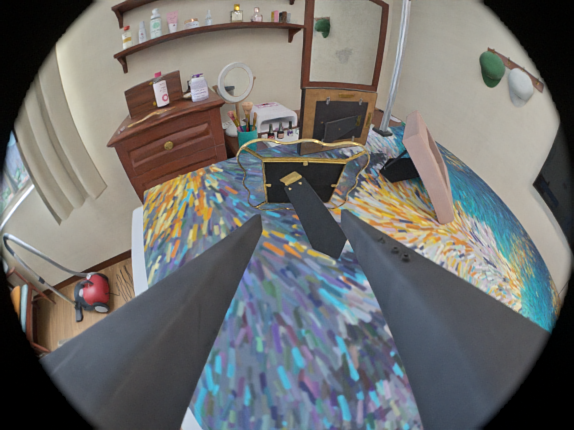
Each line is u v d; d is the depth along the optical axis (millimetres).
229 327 207
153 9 305
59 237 645
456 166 528
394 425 103
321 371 174
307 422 125
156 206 337
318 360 184
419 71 896
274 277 258
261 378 166
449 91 777
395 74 437
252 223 88
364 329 208
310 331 209
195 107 504
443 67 707
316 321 218
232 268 58
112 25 232
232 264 59
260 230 102
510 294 191
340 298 239
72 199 506
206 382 153
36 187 288
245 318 217
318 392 155
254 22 533
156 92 486
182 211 331
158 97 503
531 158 380
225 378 161
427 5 432
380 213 344
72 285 861
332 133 377
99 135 579
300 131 414
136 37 373
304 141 196
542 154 281
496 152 639
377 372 166
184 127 541
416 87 999
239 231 76
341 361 181
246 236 77
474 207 379
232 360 179
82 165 481
